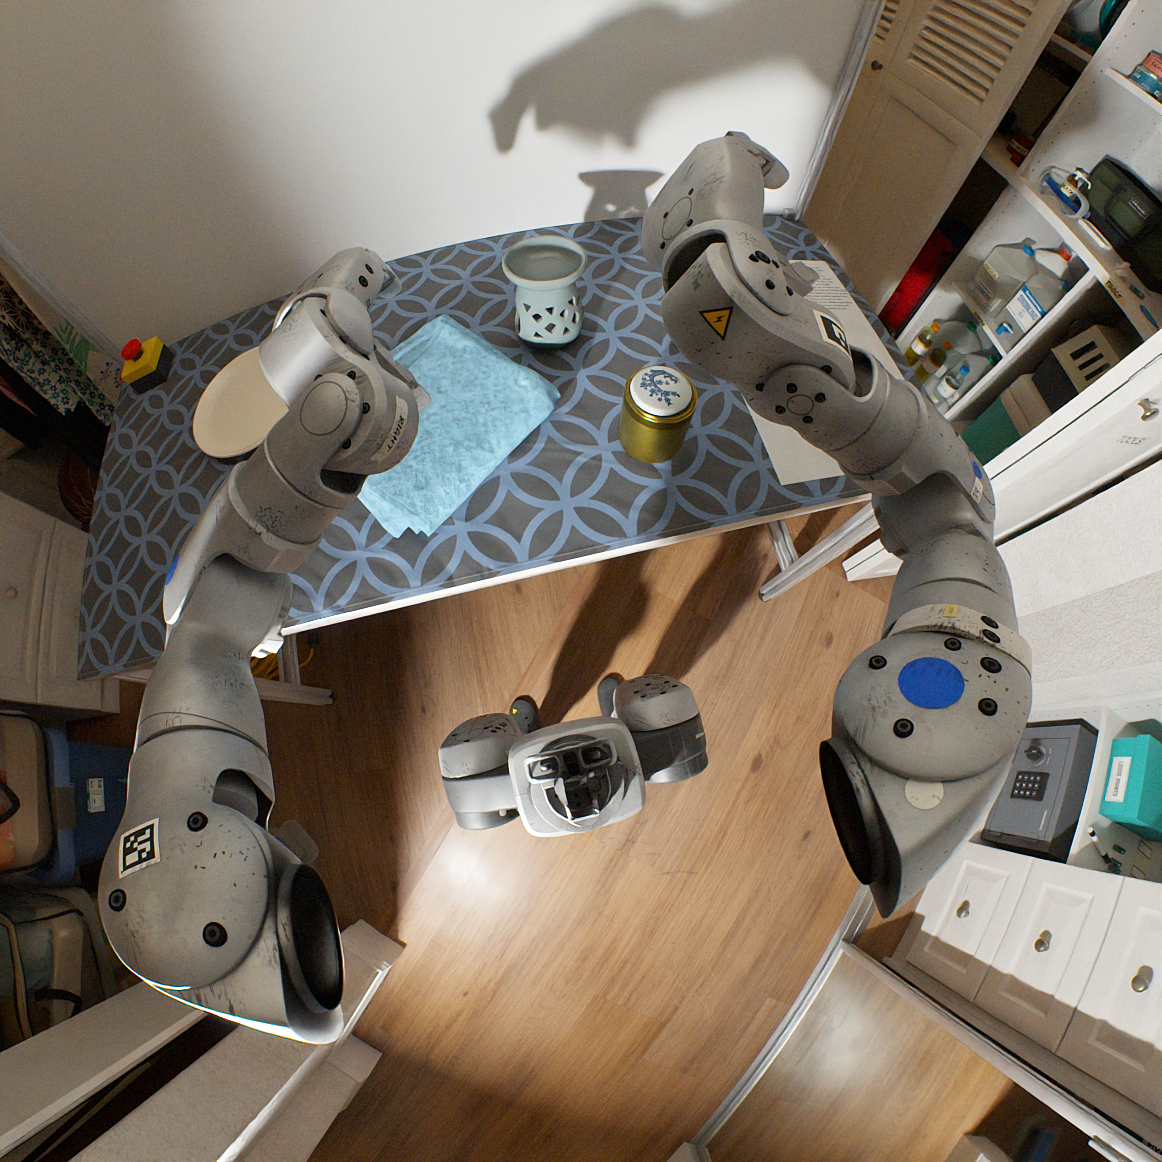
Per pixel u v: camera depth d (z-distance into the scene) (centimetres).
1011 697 11.2
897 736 12.3
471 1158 78.7
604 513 51.4
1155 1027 25.2
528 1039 93.2
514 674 123.2
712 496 52.0
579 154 54.9
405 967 99.2
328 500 21.7
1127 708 66.9
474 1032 93.6
